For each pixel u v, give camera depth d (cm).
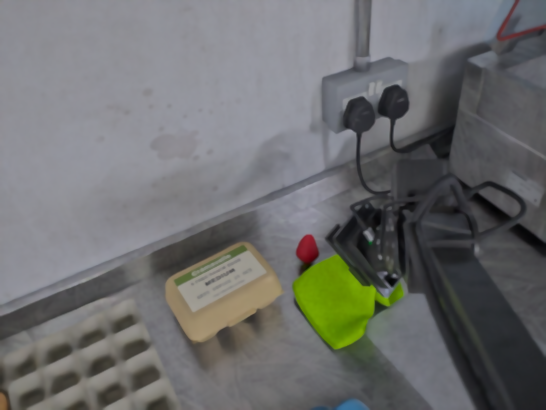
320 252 78.8
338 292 66.5
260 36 65.5
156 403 59.5
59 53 53.0
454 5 81.2
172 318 70.2
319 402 59.1
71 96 56.6
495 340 25.2
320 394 59.9
